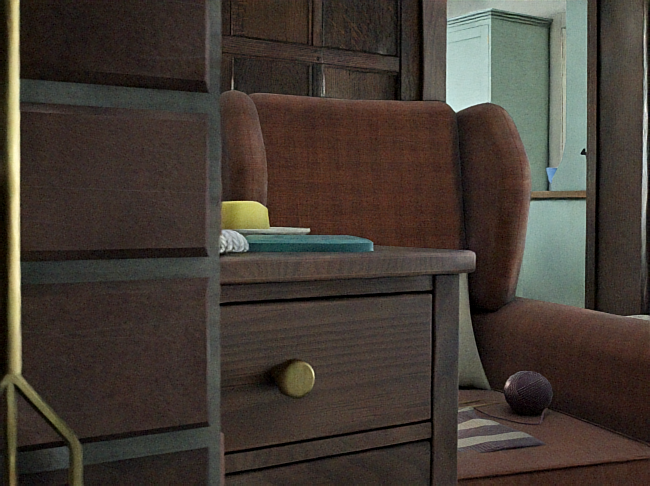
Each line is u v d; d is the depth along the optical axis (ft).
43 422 1.077
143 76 1.143
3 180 0.932
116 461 1.152
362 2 8.383
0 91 0.929
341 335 2.772
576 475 4.719
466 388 6.585
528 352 6.376
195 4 1.179
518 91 18.496
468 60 18.610
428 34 8.719
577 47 12.016
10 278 0.936
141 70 1.140
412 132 7.079
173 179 1.165
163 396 1.163
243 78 7.715
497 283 6.849
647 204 10.726
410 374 2.927
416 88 8.715
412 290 2.935
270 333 2.632
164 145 1.156
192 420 1.185
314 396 2.723
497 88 18.166
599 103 11.143
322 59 8.110
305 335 2.699
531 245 12.744
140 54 1.139
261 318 2.614
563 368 5.975
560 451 4.884
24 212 1.062
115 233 1.126
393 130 7.030
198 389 1.190
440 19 8.798
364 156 6.924
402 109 7.094
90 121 1.101
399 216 6.954
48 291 1.086
